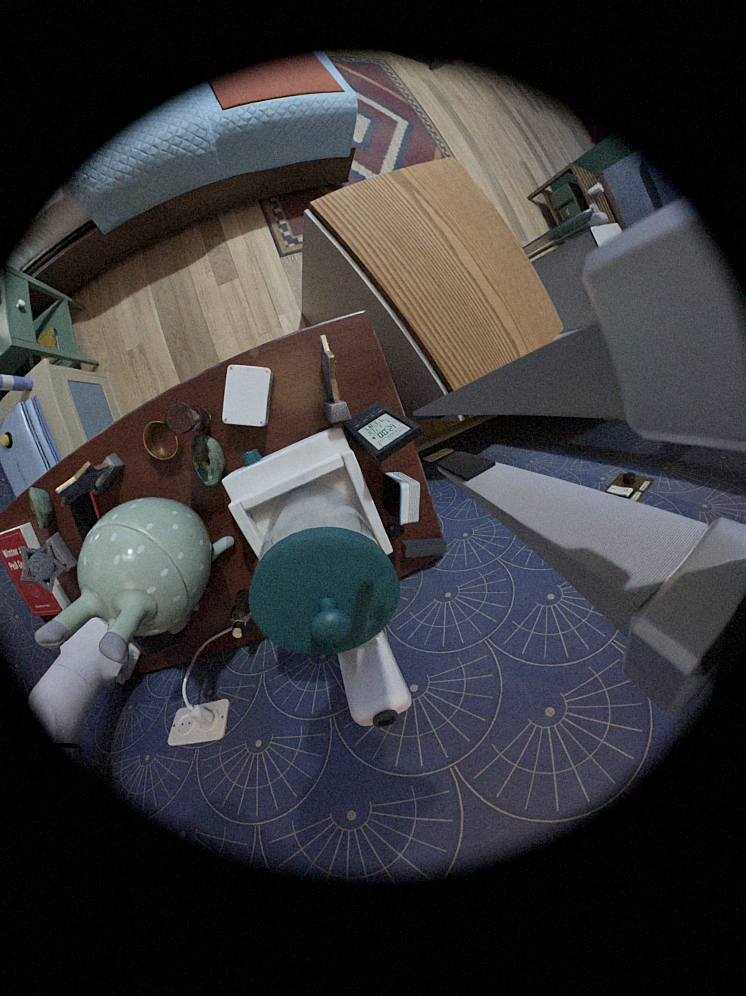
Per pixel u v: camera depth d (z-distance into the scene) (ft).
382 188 1.647
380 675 0.664
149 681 1.273
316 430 1.329
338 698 1.012
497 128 3.781
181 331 3.485
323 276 2.359
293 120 1.729
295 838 0.397
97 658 0.910
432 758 0.631
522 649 0.921
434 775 0.566
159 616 0.657
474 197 1.855
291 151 2.234
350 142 2.345
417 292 1.949
